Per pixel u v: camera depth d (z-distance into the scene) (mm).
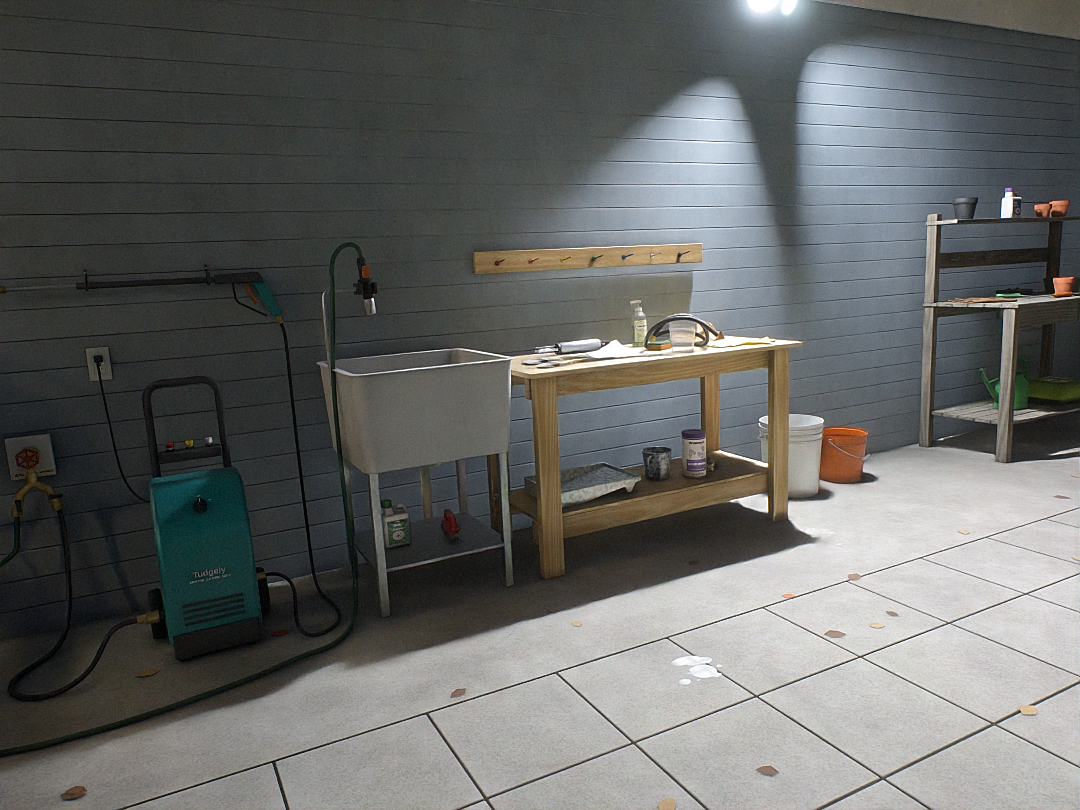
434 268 3184
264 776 1856
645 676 2217
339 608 2784
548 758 1868
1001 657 2220
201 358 2827
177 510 2418
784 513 3479
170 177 2703
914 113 4338
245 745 1985
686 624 2523
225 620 2477
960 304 4307
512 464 3472
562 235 3433
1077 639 2299
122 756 1965
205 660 2448
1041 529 3199
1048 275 4999
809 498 3766
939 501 3621
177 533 2394
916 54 4283
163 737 2039
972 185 4645
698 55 3632
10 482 2608
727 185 3811
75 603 2746
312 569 2961
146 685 2312
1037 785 1688
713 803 1684
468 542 2895
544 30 3264
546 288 3432
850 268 4272
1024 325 4123
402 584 2971
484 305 3307
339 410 2756
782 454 3424
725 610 2609
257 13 2759
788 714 1997
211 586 2447
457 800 1736
